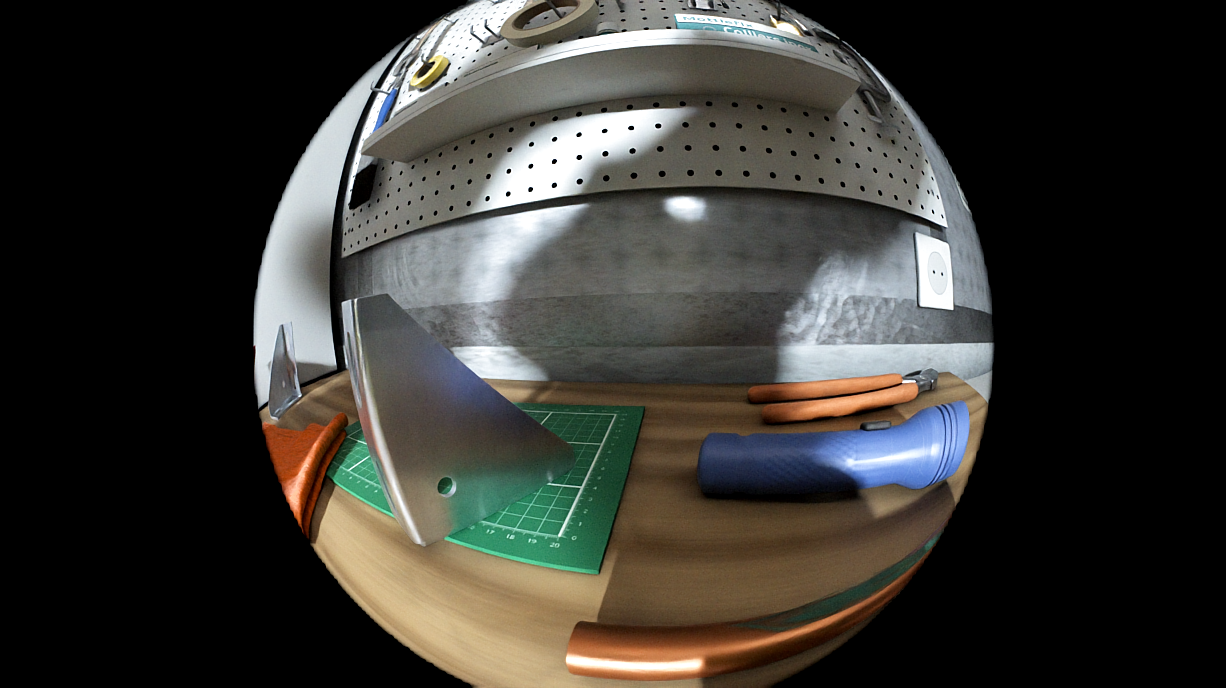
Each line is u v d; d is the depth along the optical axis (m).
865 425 0.130
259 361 0.195
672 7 0.238
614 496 0.159
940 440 0.094
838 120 0.239
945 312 0.263
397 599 0.070
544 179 0.313
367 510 0.123
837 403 0.221
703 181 0.286
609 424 0.246
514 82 0.222
